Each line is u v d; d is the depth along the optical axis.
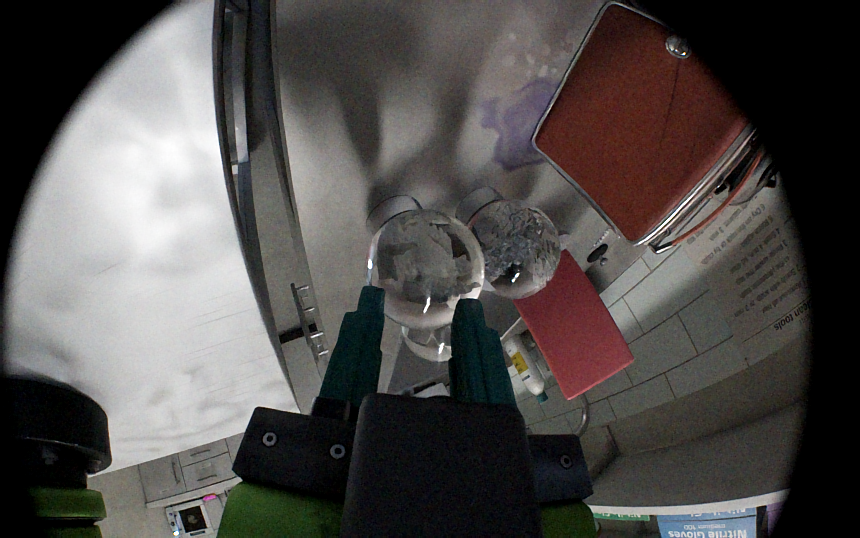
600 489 0.504
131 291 0.099
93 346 0.102
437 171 0.169
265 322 0.191
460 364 0.121
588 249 0.436
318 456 0.060
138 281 0.097
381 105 0.111
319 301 0.248
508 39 0.085
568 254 0.230
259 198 0.927
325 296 0.246
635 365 0.513
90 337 0.096
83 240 0.059
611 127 0.105
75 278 0.066
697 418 0.368
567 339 0.230
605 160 0.120
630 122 0.093
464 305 0.128
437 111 0.125
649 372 0.477
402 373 0.833
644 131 0.088
